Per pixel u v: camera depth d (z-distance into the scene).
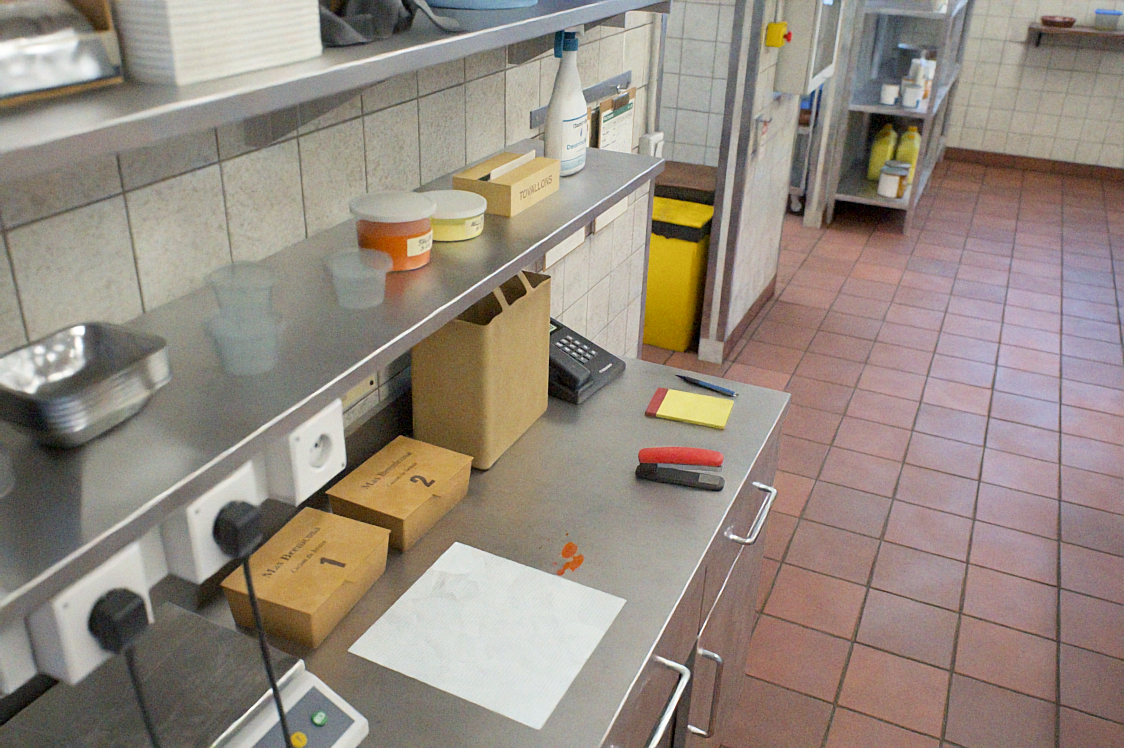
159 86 0.810
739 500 1.663
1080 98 6.780
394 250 1.284
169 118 0.748
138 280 1.149
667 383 1.978
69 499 0.820
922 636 2.662
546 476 1.660
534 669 1.257
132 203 1.115
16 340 1.015
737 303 4.150
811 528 3.090
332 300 1.211
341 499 1.471
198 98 0.774
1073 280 5.123
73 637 0.771
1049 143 6.969
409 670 1.248
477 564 1.443
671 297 4.110
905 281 5.035
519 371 1.699
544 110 2.028
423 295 1.234
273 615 1.273
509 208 1.516
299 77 0.873
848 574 2.890
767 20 3.584
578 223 1.542
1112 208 6.307
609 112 2.293
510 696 1.214
